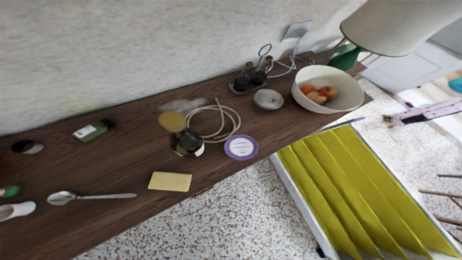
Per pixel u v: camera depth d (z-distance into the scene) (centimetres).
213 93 58.0
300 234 113.8
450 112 143.2
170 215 107.7
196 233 105.3
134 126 48.1
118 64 37.6
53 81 34.2
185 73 52.1
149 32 33.7
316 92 56.0
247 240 107.6
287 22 51.4
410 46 42.8
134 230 101.3
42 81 33.1
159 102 53.1
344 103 58.0
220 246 104.0
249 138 43.6
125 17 29.1
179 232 104.2
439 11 34.6
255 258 103.8
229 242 105.6
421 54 156.2
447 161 163.1
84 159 42.0
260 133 53.2
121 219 37.4
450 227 132.0
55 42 27.8
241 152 41.4
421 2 34.4
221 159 47.3
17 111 37.1
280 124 56.0
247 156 41.1
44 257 32.7
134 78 44.0
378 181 99.3
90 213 37.1
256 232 110.5
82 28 27.7
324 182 107.5
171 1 30.1
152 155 45.0
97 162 42.2
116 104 50.9
